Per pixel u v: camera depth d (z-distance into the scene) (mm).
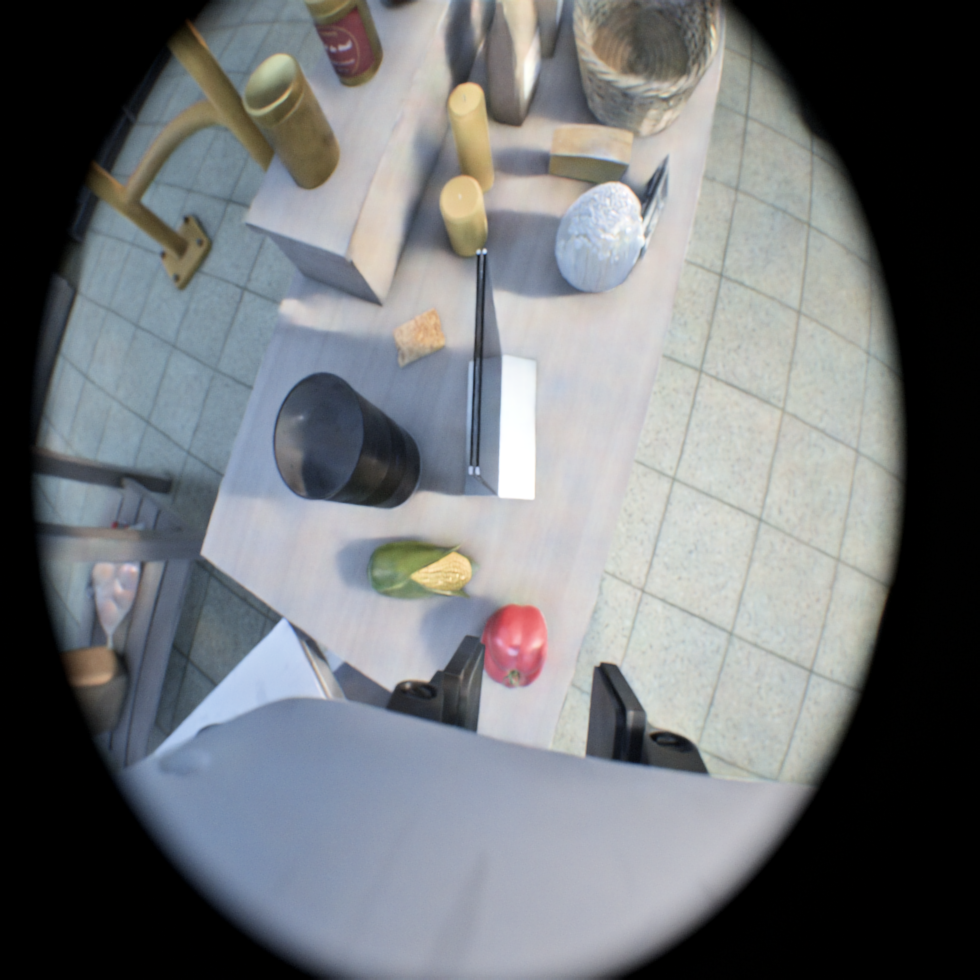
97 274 1812
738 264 1253
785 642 1083
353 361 601
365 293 583
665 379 1250
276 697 598
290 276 1552
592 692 122
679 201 545
